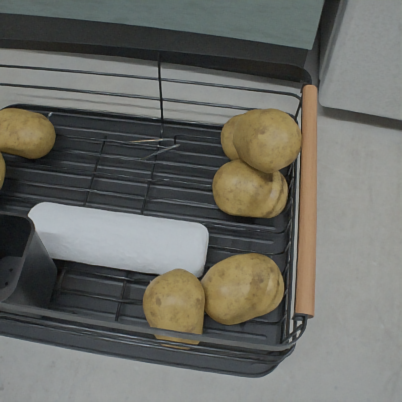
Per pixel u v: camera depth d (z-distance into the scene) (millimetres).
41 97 762
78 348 534
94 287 587
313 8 578
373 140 722
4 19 782
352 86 651
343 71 631
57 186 643
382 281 598
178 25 645
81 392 520
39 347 546
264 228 635
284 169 687
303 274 438
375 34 568
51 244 555
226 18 620
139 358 530
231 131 607
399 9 529
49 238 553
